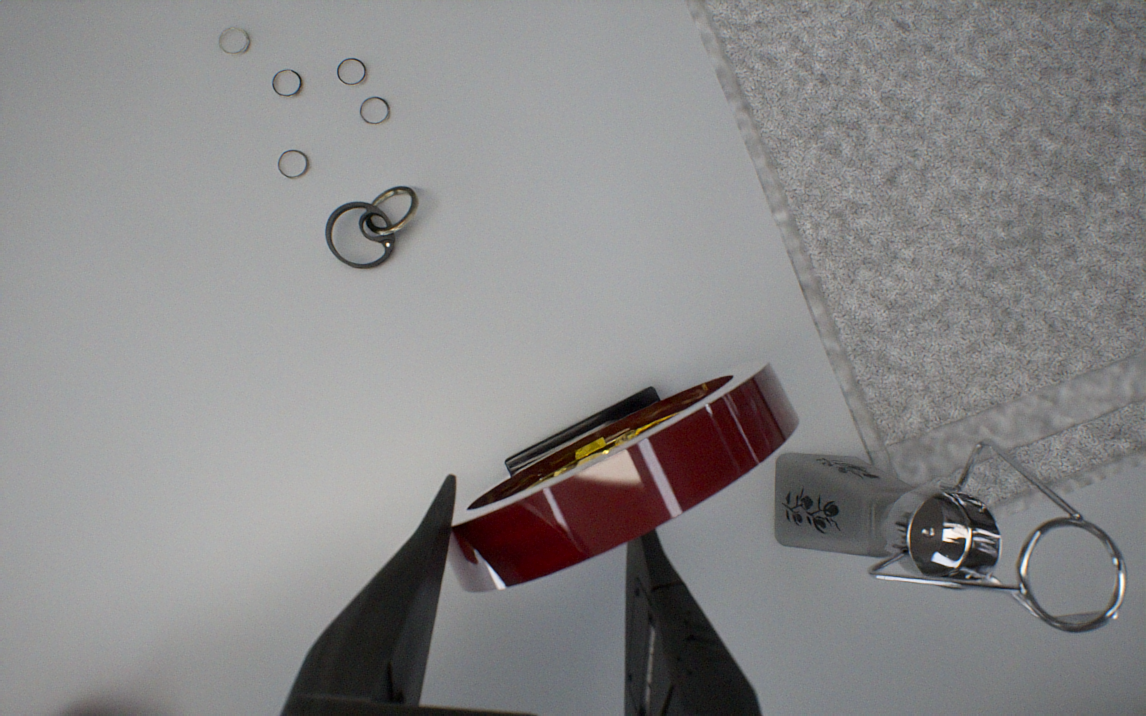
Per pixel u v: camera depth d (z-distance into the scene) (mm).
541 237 371
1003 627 360
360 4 381
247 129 369
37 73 366
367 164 370
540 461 310
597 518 175
